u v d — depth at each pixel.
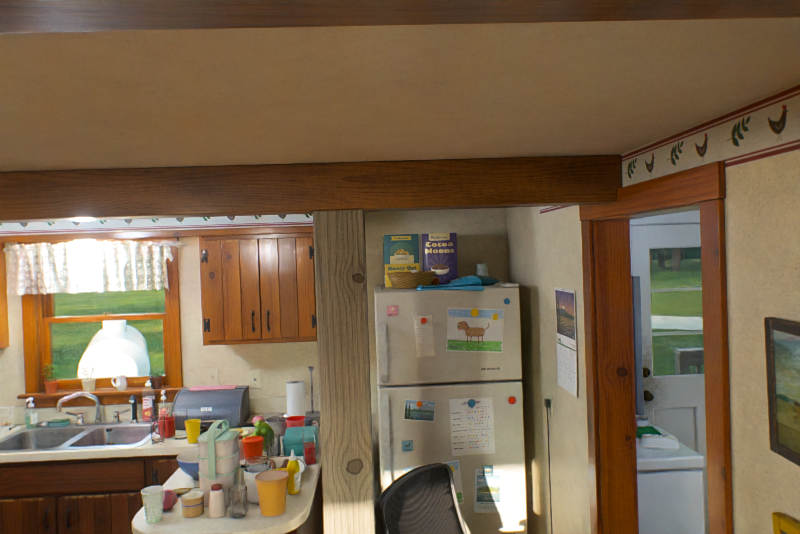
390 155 1.954
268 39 0.882
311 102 1.250
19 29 0.400
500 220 3.954
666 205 1.740
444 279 3.681
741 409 1.450
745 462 1.441
